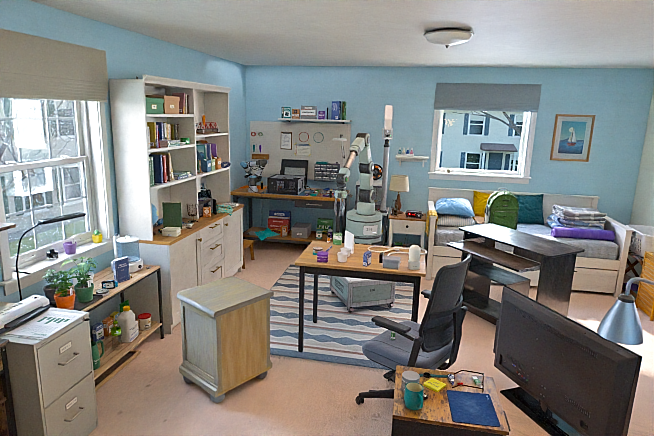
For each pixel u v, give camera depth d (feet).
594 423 8.201
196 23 10.859
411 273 10.609
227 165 16.533
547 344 9.163
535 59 15.676
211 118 16.494
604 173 18.430
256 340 10.049
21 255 9.546
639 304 14.926
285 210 20.986
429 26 10.453
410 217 18.521
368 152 13.564
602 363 7.993
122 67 11.907
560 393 8.904
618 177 18.362
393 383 10.499
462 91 18.671
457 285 8.402
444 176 19.616
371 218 13.973
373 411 9.488
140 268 11.497
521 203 18.674
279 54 16.218
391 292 14.383
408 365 8.284
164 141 12.585
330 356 11.560
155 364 11.013
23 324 7.749
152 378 10.437
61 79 9.669
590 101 17.992
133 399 9.665
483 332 13.120
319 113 19.648
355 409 9.536
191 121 13.890
